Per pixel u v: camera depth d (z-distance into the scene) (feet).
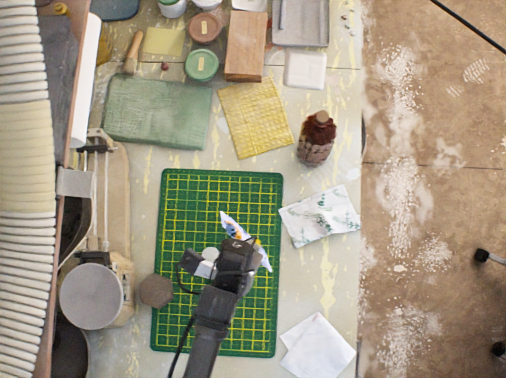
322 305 4.642
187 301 4.670
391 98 8.111
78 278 4.251
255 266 3.478
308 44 5.020
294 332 4.600
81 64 3.627
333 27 5.106
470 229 7.717
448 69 8.173
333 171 4.852
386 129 8.026
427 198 7.820
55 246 3.128
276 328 4.606
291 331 4.601
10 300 2.318
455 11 8.352
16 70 2.242
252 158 4.895
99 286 4.235
